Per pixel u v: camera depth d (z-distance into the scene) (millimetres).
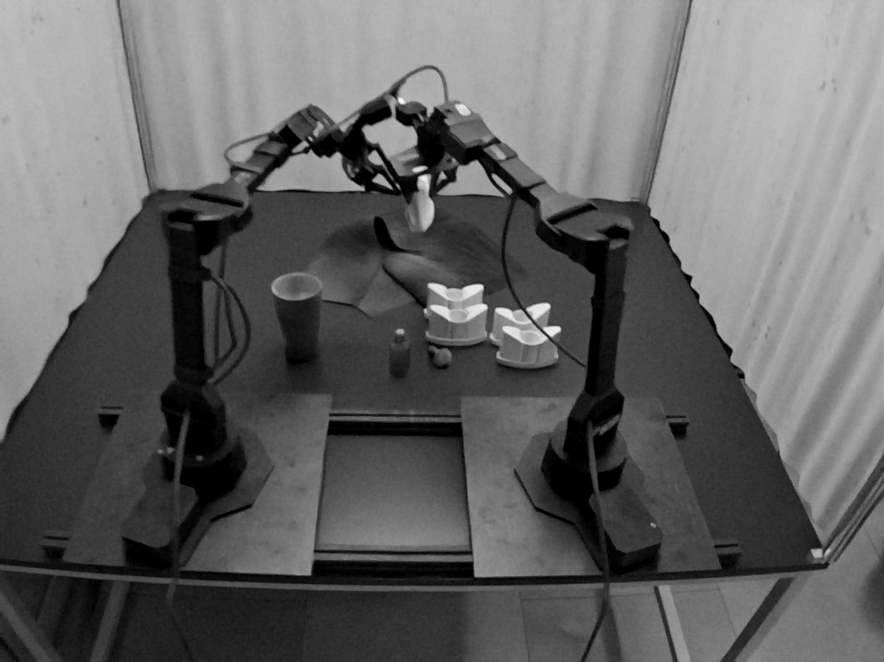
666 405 1341
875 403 978
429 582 1023
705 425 1301
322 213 1884
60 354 1375
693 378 1409
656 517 1080
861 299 1011
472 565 1018
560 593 1927
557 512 1072
